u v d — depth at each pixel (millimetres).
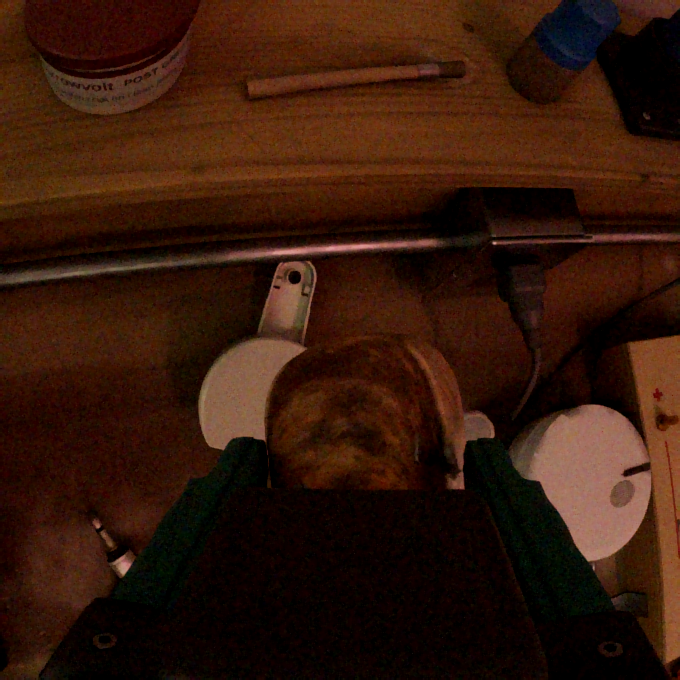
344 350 184
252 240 390
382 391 169
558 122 352
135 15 239
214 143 296
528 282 400
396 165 316
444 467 179
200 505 136
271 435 179
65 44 229
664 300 572
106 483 419
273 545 58
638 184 366
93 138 282
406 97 329
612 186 366
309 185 314
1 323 425
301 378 180
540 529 121
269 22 321
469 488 171
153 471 429
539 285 402
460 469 189
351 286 496
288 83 302
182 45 270
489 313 519
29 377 422
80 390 429
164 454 433
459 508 66
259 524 63
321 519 64
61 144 278
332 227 435
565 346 530
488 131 336
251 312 472
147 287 458
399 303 502
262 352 395
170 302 459
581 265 554
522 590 106
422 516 64
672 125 365
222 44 311
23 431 412
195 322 461
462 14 356
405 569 54
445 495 69
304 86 306
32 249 374
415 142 323
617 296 557
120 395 435
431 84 335
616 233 460
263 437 399
